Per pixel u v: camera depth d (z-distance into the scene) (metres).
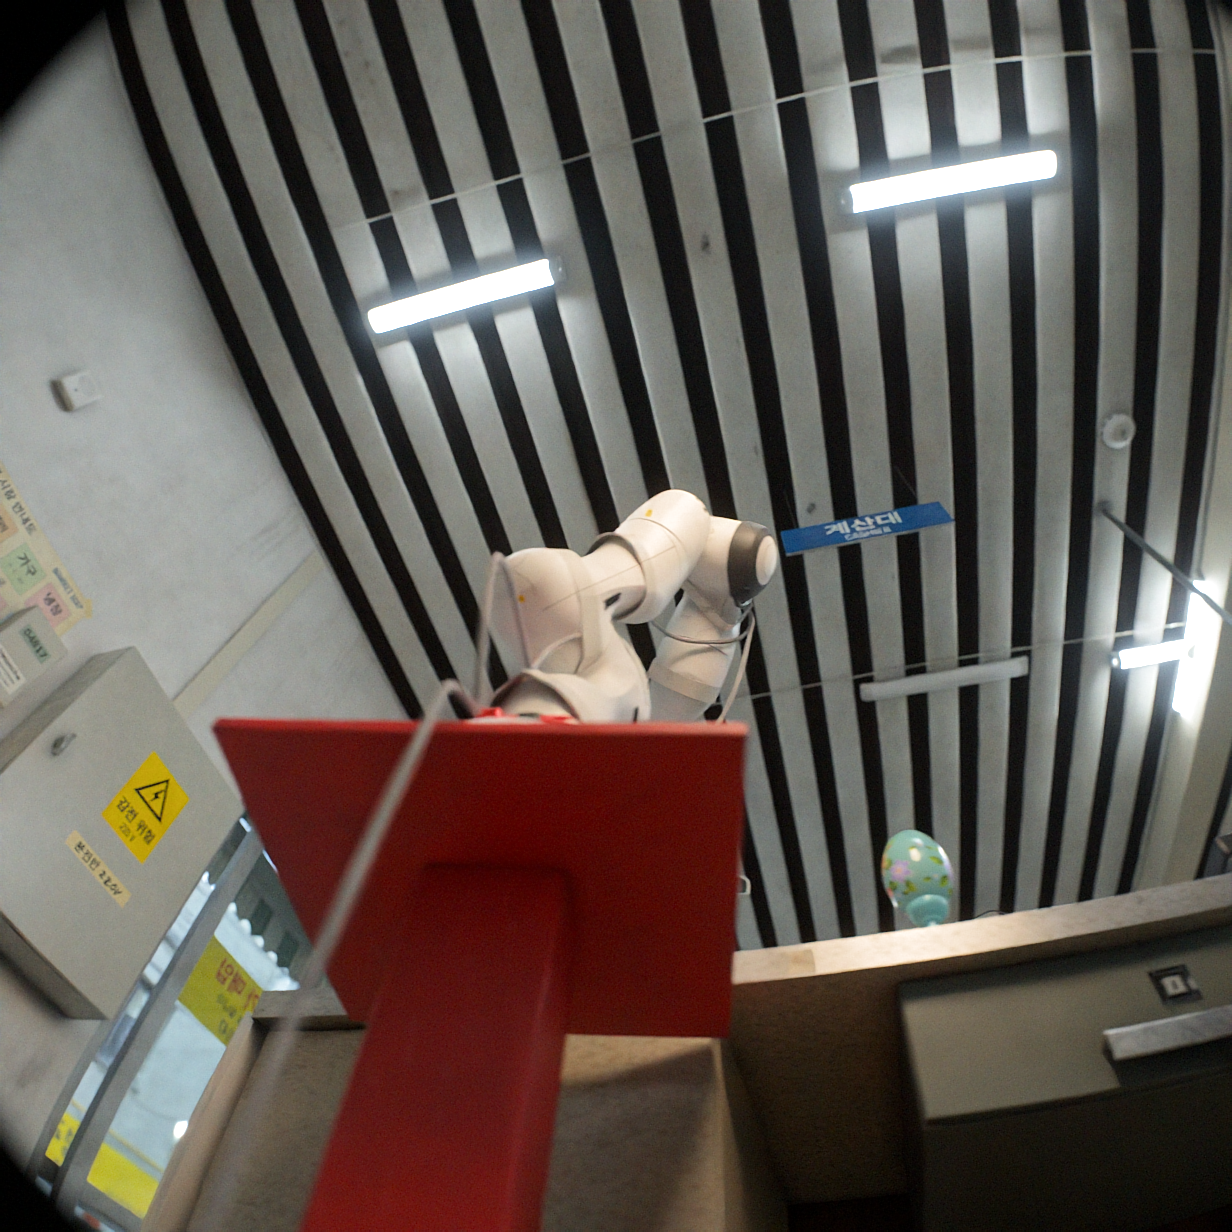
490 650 2.760
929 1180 0.584
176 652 1.787
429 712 0.395
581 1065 0.620
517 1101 0.361
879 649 2.643
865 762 2.995
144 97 1.790
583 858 0.489
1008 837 3.209
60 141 1.523
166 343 1.893
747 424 2.227
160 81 1.731
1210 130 1.756
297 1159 0.588
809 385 2.159
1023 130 1.794
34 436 1.443
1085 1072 0.518
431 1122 0.351
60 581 1.471
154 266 1.869
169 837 1.514
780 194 1.891
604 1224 0.504
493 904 0.470
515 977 0.424
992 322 2.040
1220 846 0.737
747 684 2.751
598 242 2.014
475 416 2.239
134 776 1.453
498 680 2.833
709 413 2.263
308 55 1.721
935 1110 0.526
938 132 1.829
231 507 2.087
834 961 0.630
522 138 1.834
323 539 2.513
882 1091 0.742
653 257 1.987
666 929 0.527
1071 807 3.036
